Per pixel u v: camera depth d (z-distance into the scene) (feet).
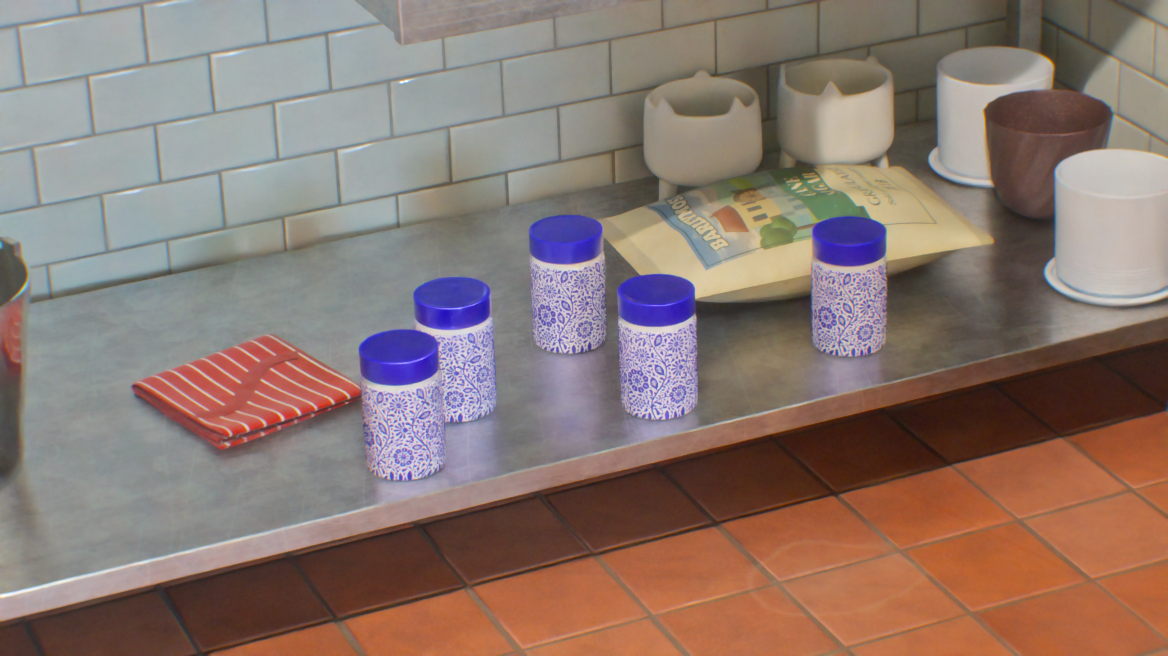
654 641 10.551
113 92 11.717
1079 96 12.259
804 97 12.298
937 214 11.665
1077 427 11.919
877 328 11.066
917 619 10.621
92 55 11.624
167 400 10.861
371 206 12.381
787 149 12.462
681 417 10.681
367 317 11.557
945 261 11.833
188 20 11.732
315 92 12.083
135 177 11.893
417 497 10.223
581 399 10.842
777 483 11.585
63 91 11.630
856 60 12.636
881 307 11.049
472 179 12.536
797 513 11.360
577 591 10.888
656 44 12.646
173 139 11.898
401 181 12.394
